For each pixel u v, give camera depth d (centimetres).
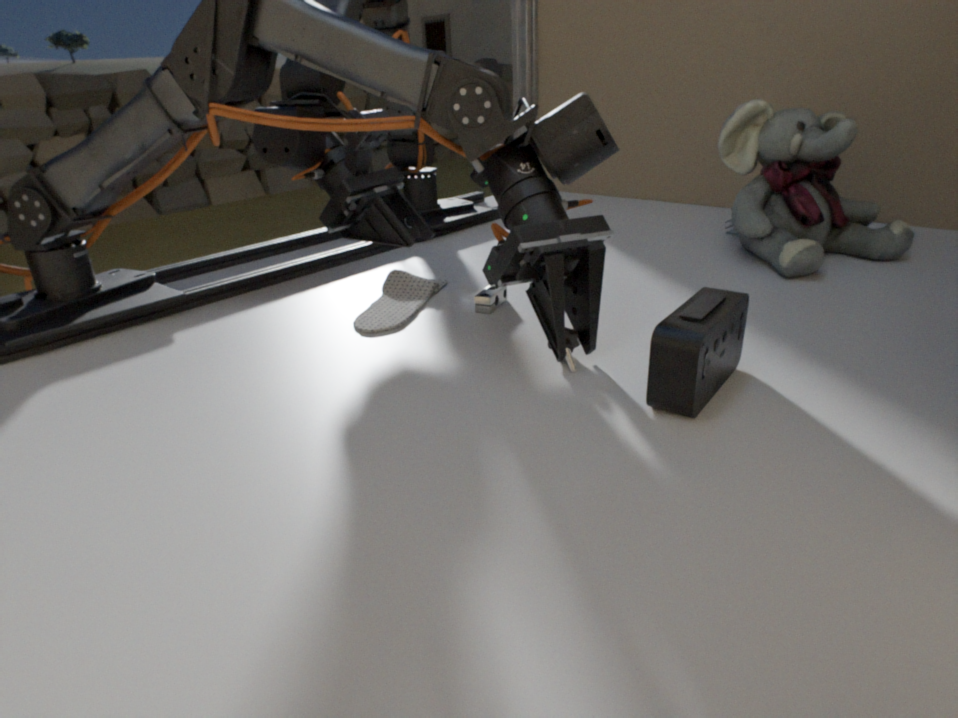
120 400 57.2
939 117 97.2
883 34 98.2
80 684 30.1
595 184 139.2
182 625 33.2
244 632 32.6
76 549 38.9
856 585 33.9
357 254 97.5
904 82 98.5
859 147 105.2
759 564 35.6
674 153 125.5
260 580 35.9
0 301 70.2
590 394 54.8
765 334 65.3
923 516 38.8
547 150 58.8
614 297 77.5
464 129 58.3
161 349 67.8
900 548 36.3
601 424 50.2
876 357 59.4
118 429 52.3
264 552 38.1
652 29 120.3
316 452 48.0
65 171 66.2
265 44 58.6
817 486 41.9
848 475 42.8
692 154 123.3
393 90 58.8
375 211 77.9
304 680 29.9
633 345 64.0
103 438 51.1
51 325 68.1
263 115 58.9
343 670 30.3
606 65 128.5
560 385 56.6
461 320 72.3
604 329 68.2
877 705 27.6
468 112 57.6
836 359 59.3
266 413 53.9
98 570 37.2
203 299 80.3
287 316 75.7
